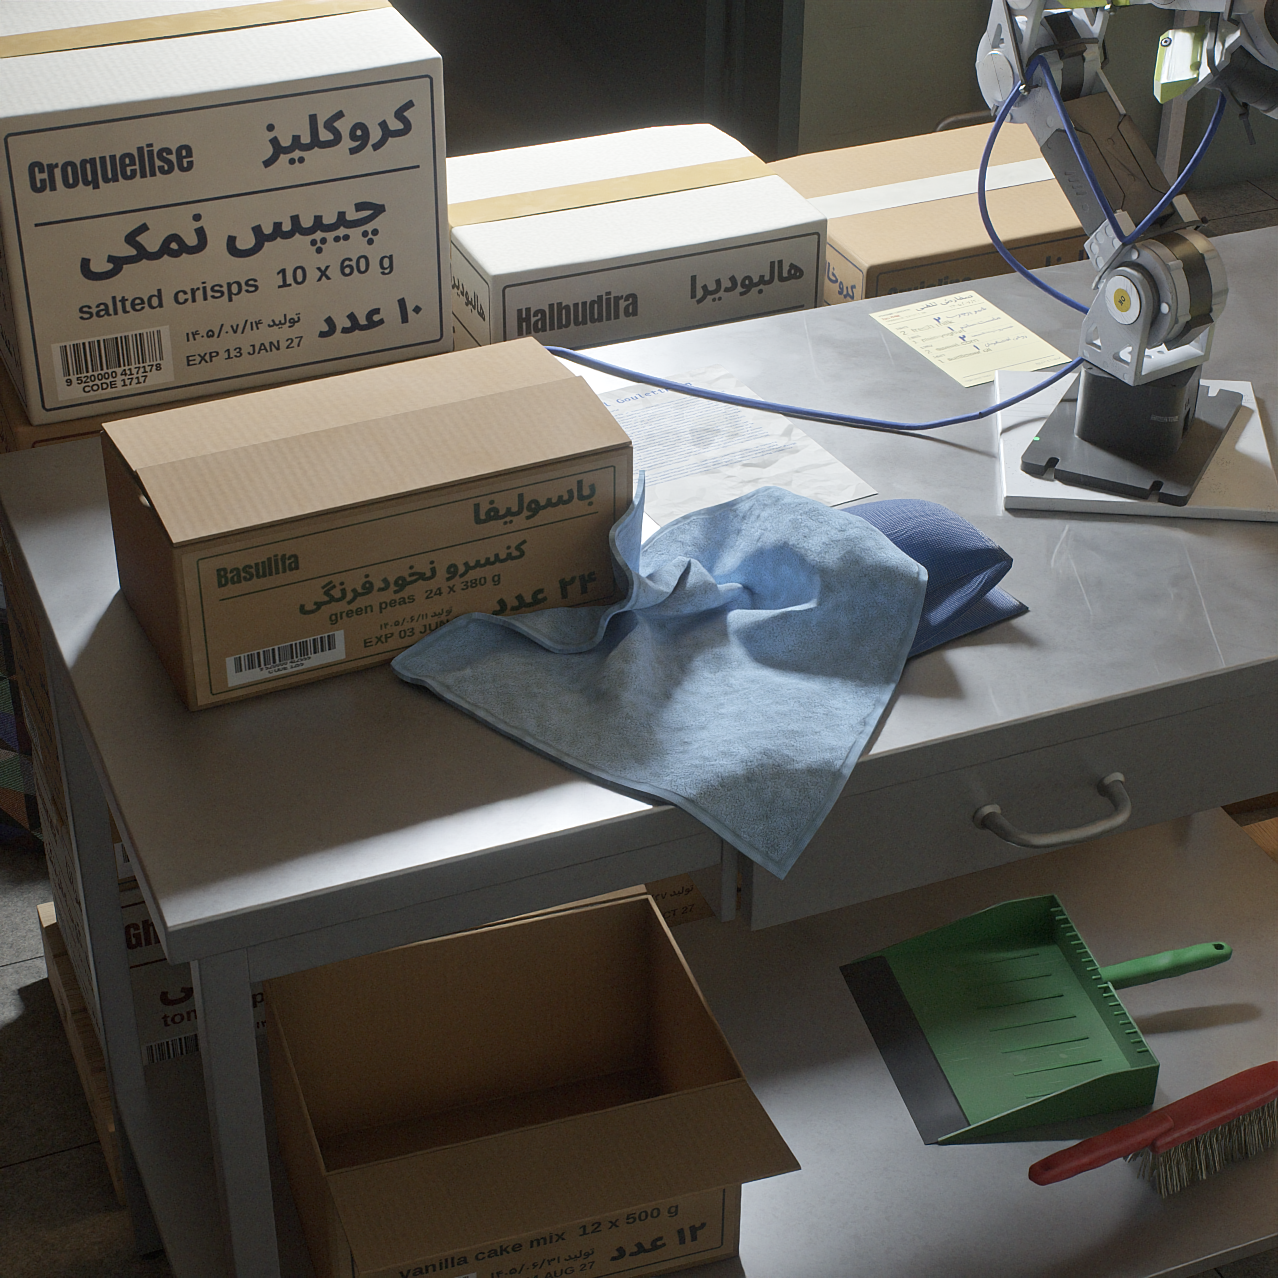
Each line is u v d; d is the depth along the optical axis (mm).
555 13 5070
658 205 2203
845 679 1642
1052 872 2482
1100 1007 2297
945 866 1670
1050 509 1835
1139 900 2446
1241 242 2238
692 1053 2078
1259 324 2099
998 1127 2174
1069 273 2181
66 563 1766
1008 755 1626
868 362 2035
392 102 1948
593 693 1617
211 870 1478
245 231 1953
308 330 2022
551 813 1527
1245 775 1740
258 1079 1548
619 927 2141
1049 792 1672
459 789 1547
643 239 2142
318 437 1636
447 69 4936
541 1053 2191
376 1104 2161
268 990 2029
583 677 1639
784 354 2046
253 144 1920
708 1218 2019
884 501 1758
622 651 1633
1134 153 1836
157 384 1995
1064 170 1837
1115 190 1815
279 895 1459
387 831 1511
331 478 1603
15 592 2278
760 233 2161
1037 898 2375
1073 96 1857
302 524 1576
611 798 1540
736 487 1861
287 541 1577
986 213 1913
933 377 2014
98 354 1960
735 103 4175
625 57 4750
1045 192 2355
